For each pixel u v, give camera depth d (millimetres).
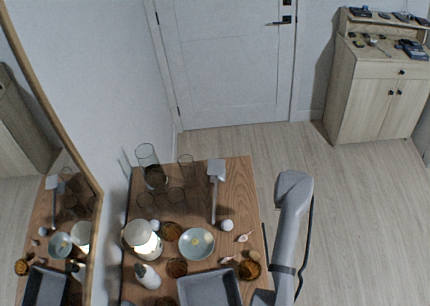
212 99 2350
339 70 1939
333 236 1840
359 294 1550
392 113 1975
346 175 2132
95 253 767
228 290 886
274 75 2183
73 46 768
